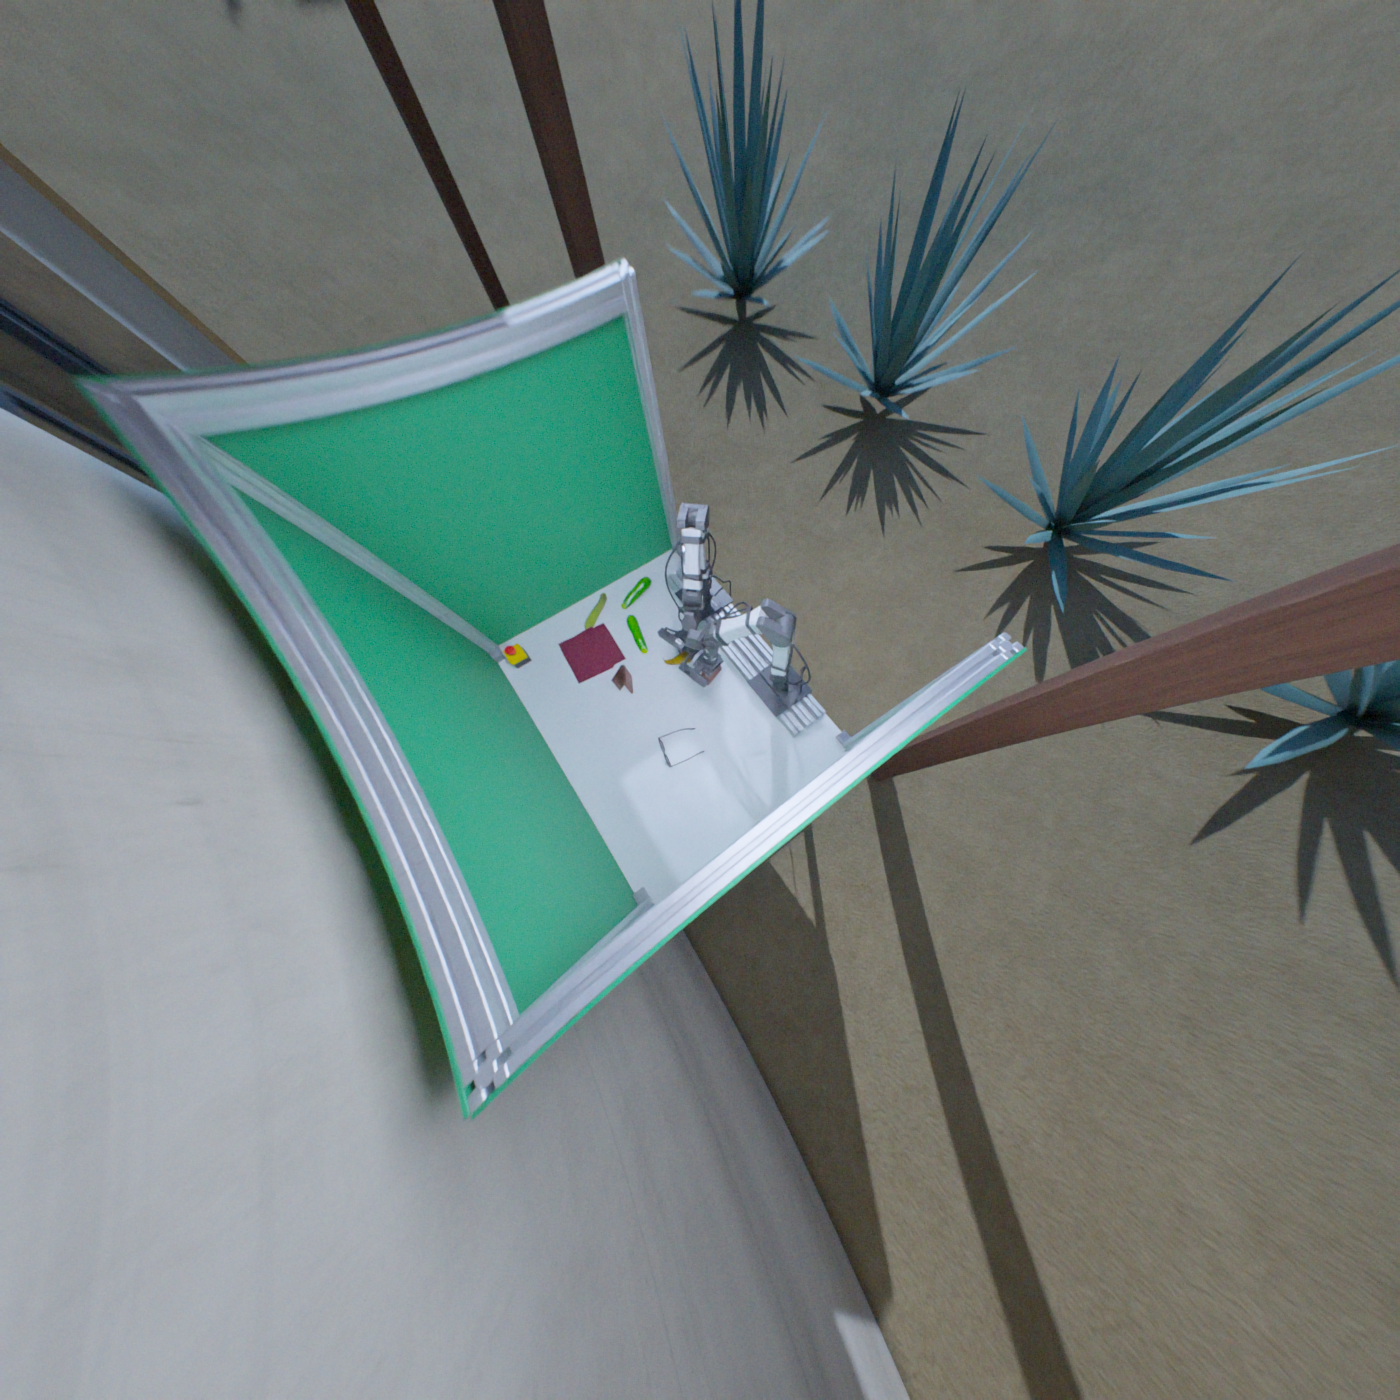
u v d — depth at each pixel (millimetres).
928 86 4032
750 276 3169
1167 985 1761
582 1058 729
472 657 1174
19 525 587
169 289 3111
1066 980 1749
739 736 1282
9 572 539
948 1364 1454
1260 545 2492
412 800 511
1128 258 3322
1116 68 3901
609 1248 615
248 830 501
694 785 1225
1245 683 675
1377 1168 1642
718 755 1259
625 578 1507
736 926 1797
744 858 461
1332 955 1823
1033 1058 1663
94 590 582
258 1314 364
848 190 3745
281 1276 376
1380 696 1977
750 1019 1681
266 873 487
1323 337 2953
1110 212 3475
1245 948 1816
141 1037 376
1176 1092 1659
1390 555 584
